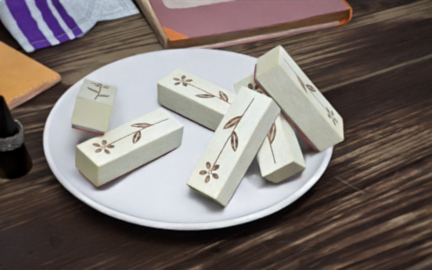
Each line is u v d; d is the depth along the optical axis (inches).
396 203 23.32
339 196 23.52
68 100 25.66
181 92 25.11
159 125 23.85
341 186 23.84
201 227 21.45
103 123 22.89
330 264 21.58
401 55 28.89
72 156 24.15
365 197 23.50
